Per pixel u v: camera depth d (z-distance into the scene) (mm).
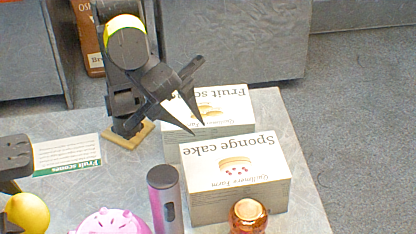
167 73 787
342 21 3038
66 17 2770
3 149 628
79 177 1141
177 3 2249
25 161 620
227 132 1110
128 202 1088
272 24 2387
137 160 1173
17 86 2481
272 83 2766
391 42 3005
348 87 2728
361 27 3082
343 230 2095
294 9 2352
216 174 1000
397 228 2095
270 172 1001
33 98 2725
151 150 1194
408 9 3040
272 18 2366
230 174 1000
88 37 2655
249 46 2449
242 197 1005
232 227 944
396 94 2679
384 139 2452
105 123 1261
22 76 2449
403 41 3009
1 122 1273
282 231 1028
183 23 2318
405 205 2175
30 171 631
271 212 1052
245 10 2319
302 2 2334
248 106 1137
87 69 2784
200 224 1036
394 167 2327
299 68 2578
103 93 2740
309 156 2387
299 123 2544
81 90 2762
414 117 2554
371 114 2577
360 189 2243
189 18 2306
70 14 2930
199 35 2371
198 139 1116
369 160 2360
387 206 2174
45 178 1141
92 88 2772
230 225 948
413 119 2544
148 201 1089
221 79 2554
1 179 626
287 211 1060
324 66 2859
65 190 1115
